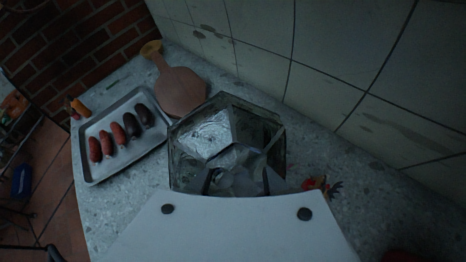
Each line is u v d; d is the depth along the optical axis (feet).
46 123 7.004
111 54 2.426
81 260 1.450
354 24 0.334
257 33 0.902
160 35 2.742
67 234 2.065
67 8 1.906
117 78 2.310
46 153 5.093
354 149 0.414
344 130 0.497
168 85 1.506
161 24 2.402
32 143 5.941
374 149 0.300
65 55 2.076
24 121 7.084
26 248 1.185
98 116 1.676
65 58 2.088
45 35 1.854
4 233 1.775
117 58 2.495
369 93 0.327
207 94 1.413
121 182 0.995
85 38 2.156
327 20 0.450
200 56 1.885
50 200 3.091
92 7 2.072
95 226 0.678
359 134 0.394
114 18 2.276
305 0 0.509
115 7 2.232
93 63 2.325
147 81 1.968
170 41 2.527
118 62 2.524
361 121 0.380
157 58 1.805
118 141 1.249
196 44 1.787
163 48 2.460
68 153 4.806
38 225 2.234
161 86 1.523
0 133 5.648
